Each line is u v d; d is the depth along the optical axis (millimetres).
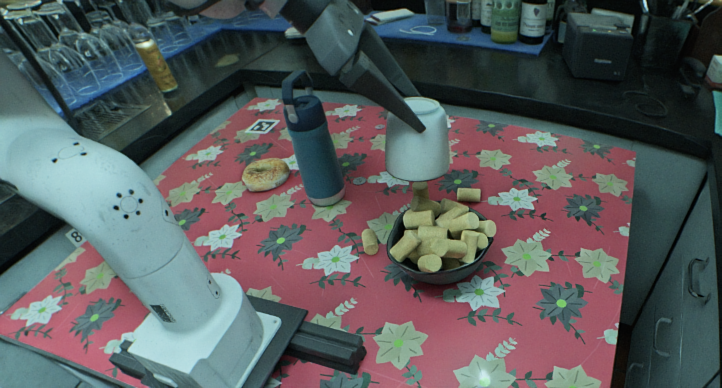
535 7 1063
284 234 703
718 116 963
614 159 850
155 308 393
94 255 684
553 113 976
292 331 535
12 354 776
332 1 363
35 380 831
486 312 616
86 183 278
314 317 606
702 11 1092
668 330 1045
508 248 688
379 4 1371
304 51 1151
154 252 346
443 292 634
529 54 1134
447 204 615
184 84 1045
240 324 465
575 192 778
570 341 592
